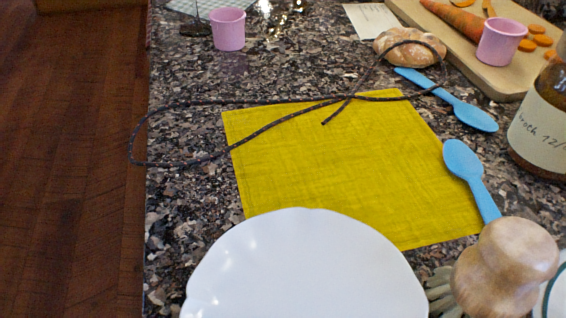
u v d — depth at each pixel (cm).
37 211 146.5
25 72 217.2
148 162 36.7
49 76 214.5
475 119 42.7
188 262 29.7
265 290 27.2
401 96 45.2
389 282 27.4
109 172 162.0
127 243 137.1
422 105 45.0
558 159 34.1
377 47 51.7
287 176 36.3
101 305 120.5
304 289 27.3
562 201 34.7
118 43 243.1
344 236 29.9
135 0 281.9
